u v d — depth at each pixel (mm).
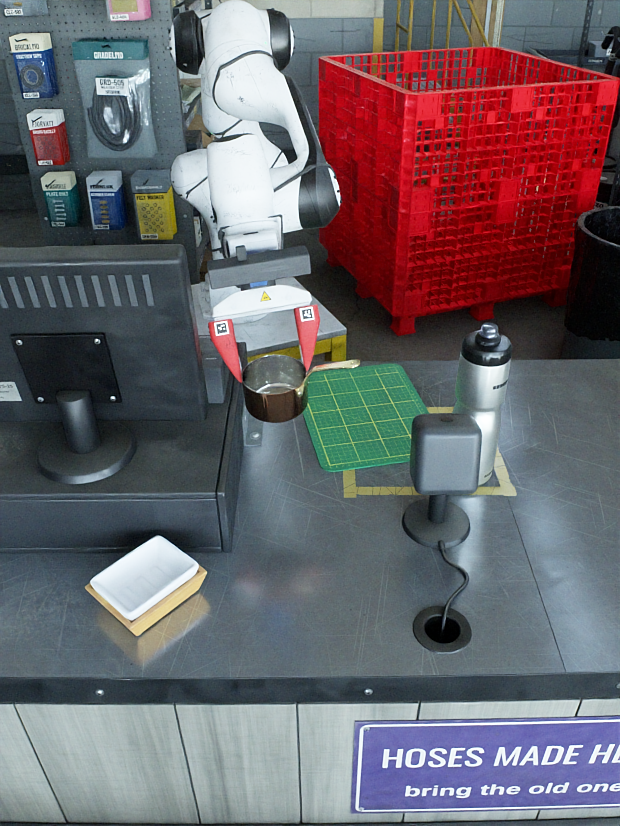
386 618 905
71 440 974
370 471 1144
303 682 840
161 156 2688
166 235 2738
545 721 888
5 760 943
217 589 947
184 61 1221
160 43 2463
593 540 1012
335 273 4199
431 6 5678
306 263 868
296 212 1036
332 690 850
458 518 1037
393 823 1039
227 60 1089
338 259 4026
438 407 1290
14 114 4825
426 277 3866
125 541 987
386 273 3504
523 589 940
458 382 1021
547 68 3633
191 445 1021
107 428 1035
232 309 983
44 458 979
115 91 2424
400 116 2975
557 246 3582
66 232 2858
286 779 969
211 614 913
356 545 1010
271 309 1000
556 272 3870
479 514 1060
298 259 863
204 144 3437
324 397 1314
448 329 3622
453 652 859
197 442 1026
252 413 990
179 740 912
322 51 4616
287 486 1116
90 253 832
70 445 983
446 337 3554
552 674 835
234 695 855
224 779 968
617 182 4128
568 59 5498
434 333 3589
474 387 997
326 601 928
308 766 949
